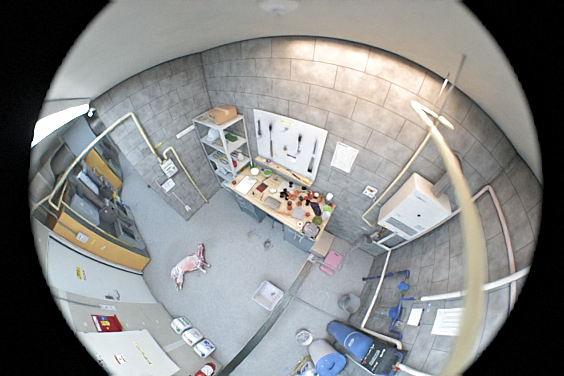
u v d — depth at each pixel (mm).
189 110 1570
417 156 831
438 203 719
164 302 1422
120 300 693
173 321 1119
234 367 954
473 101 280
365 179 1315
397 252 1563
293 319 1565
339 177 1507
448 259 646
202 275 1875
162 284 1617
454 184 130
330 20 276
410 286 935
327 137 1257
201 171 2330
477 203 516
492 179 363
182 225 2387
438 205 721
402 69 516
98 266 697
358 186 1428
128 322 516
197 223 2450
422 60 320
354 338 839
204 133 2011
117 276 964
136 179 3064
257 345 1263
